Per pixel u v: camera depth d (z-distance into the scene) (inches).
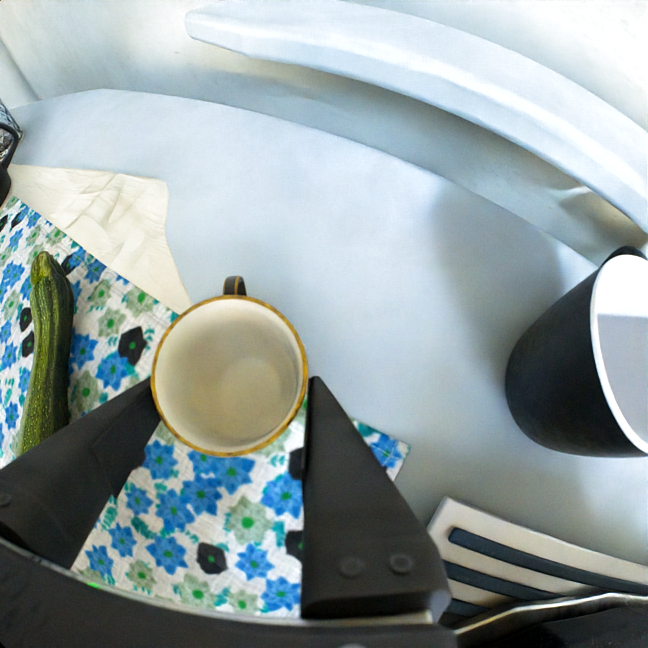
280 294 7.73
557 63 6.69
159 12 10.83
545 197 11.63
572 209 11.18
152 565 5.47
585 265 8.10
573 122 5.10
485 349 7.25
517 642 3.26
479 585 4.42
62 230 8.62
